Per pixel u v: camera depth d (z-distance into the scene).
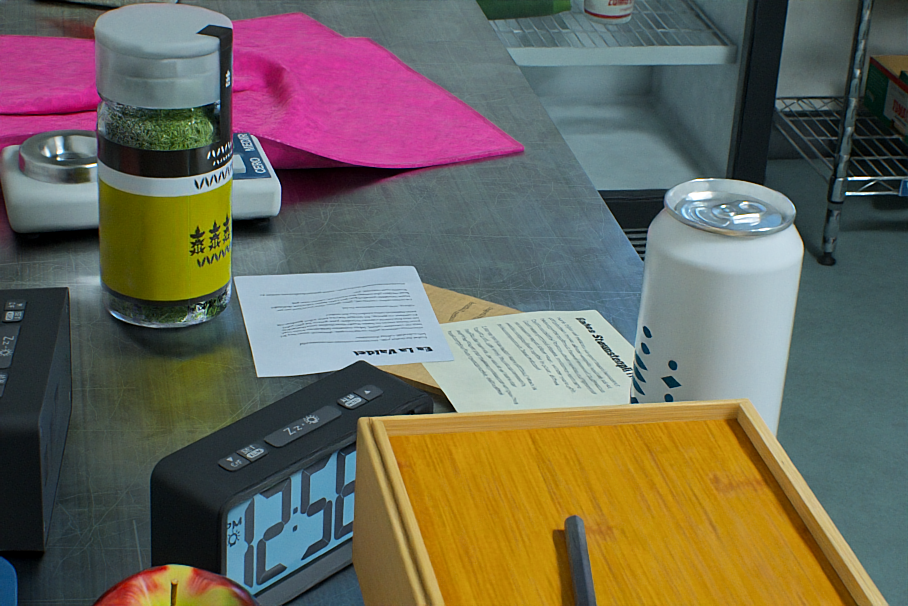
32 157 1.167
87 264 1.137
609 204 3.179
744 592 0.646
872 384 3.017
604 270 1.169
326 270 1.148
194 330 1.071
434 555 0.655
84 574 0.861
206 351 1.051
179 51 1.002
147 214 1.038
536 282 1.149
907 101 3.481
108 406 0.993
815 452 2.822
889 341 3.151
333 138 1.326
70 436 0.964
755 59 3.115
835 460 2.805
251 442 0.833
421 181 1.274
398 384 0.887
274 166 1.270
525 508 0.684
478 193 1.262
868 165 3.824
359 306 1.099
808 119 3.597
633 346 1.084
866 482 2.755
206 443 0.829
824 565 0.663
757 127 3.168
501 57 1.499
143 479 0.933
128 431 0.972
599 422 0.738
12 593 0.785
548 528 0.674
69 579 0.857
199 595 0.741
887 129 3.841
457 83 1.442
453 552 0.657
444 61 1.483
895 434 2.882
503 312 1.102
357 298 1.107
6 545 0.864
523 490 0.695
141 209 1.037
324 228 1.200
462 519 0.676
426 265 1.162
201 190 1.040
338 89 1.409
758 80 3.132
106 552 0.877
